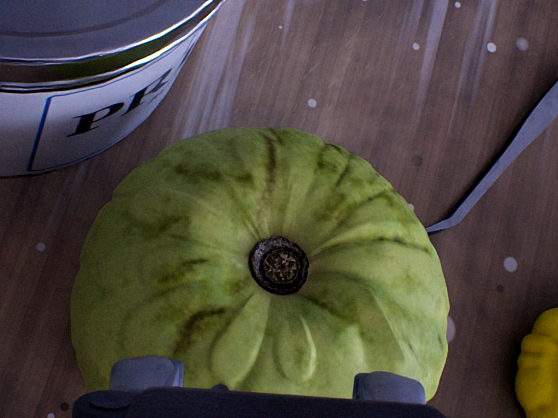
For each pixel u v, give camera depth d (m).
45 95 0.260
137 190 0.277
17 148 0.298
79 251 0.330
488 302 0.367
